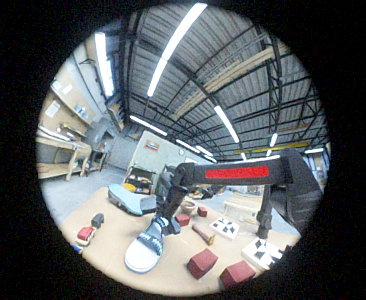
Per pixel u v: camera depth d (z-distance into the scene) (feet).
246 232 0.569
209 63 3.712
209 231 0.748
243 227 0.717
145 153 7.408
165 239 0.518
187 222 0.894
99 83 2.626
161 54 2.612
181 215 0.989
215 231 0.720
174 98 8.326
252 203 3.316
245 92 5.302
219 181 0.393
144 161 7.220
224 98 6.947
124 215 0.668
